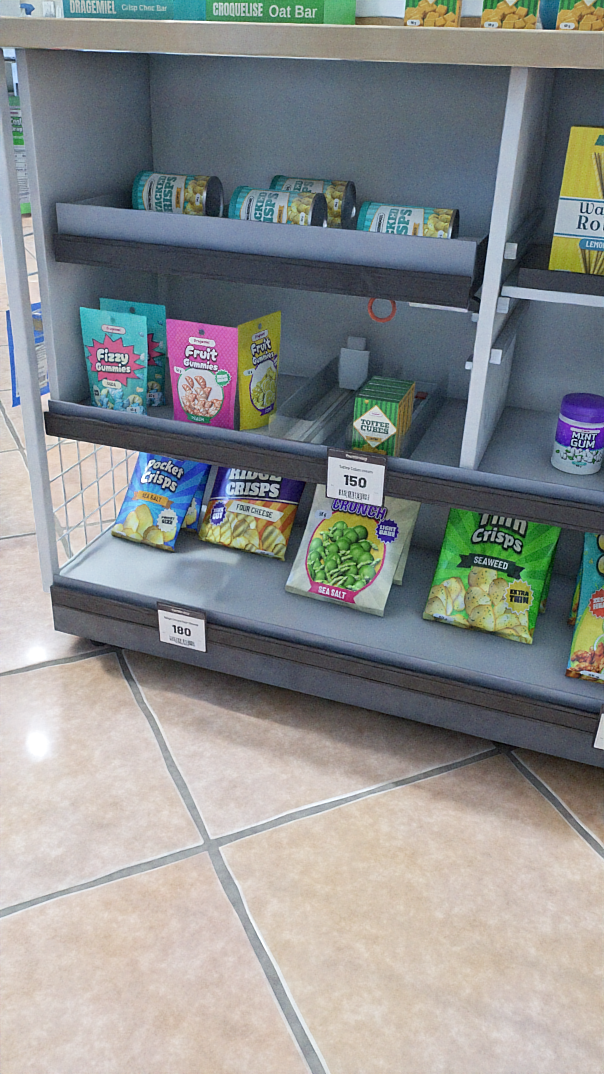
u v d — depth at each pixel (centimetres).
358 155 128.8
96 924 100.0
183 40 93.6
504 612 127.7
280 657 127.4
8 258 115.2
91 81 120.0
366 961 97.0
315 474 115.8
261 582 141.3
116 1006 91.5
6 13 503.5
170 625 131.4
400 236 102.1
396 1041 89.2
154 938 98.7
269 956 97.3
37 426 126.1
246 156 134.3
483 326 102.1
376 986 94.4
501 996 93.9
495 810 117.3
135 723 130.2
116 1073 85.5
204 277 111.2
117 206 128.8
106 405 126.3
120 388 124.5
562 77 116.0
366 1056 87.8
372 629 130.7
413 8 94.1
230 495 149.0
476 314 104.8
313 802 117.5
